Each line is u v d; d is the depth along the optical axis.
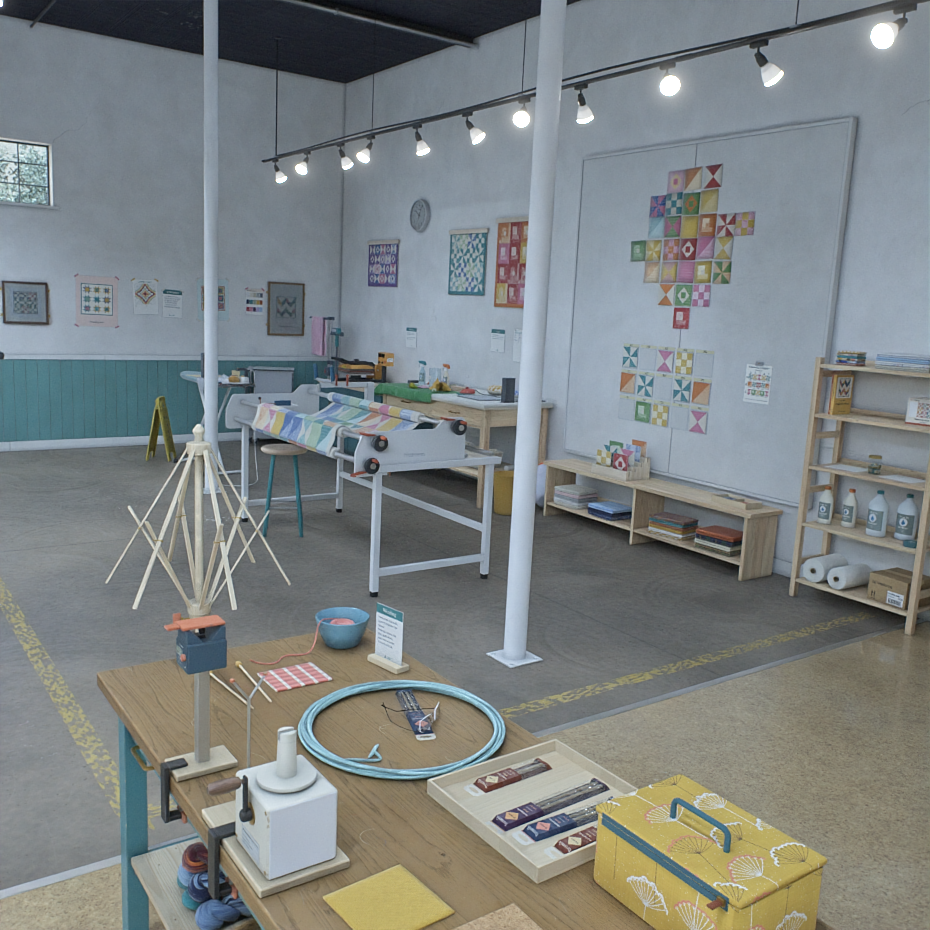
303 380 11.091
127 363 9.866
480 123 8.669
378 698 2.207
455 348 9.242
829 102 5.714
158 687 2.207
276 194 10.509
